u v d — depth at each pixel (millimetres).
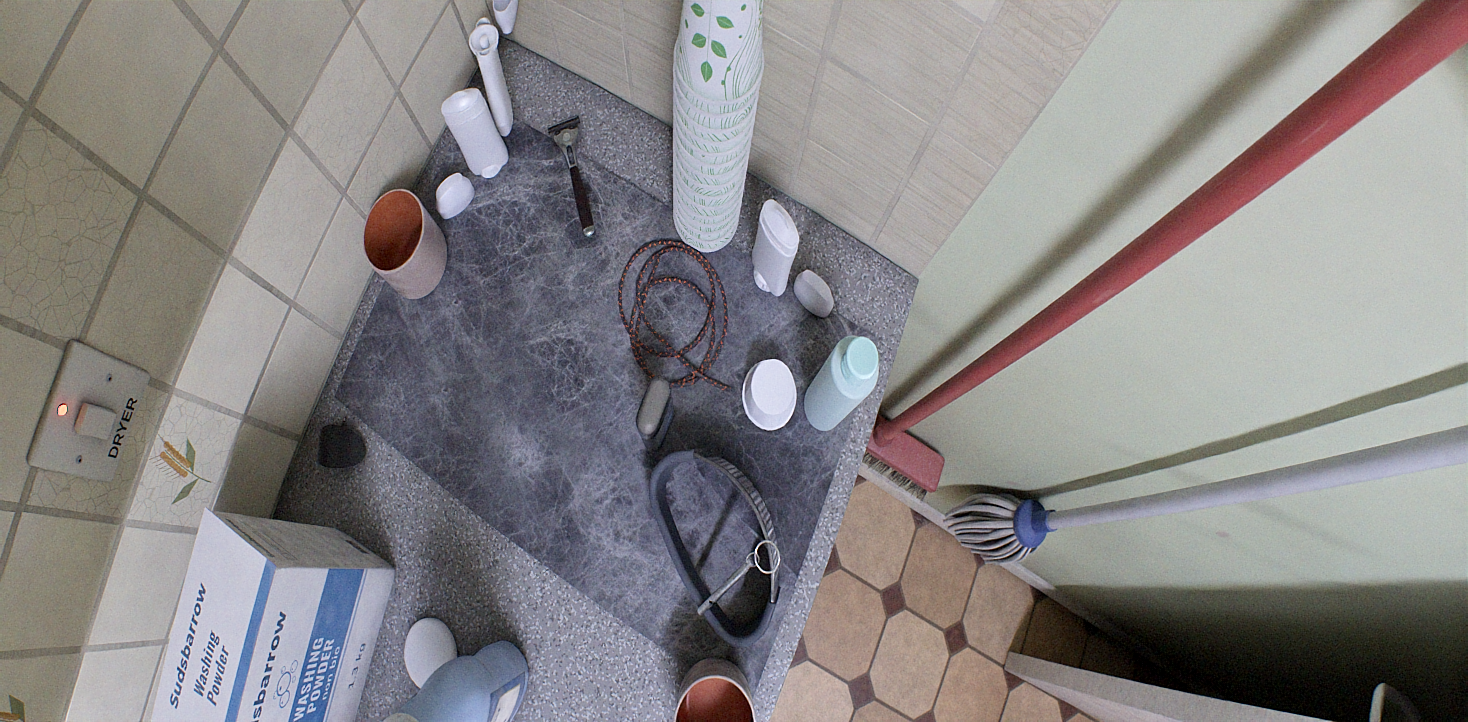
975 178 529
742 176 624
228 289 487
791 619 642
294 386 625
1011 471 1019
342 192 603
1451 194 238
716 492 663
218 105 411
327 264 618
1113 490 843
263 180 488
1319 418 450
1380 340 344
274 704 447
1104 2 327
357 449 657
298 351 615
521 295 701
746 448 673
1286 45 263
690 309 701
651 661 632
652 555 650
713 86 483
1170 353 536
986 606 1511
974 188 540
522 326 694
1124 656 1482
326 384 679
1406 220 271
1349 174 283
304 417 660
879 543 1540
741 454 671
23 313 292
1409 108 229
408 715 407
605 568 646
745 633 601
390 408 673
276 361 583
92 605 405
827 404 592
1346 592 625
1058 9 352
